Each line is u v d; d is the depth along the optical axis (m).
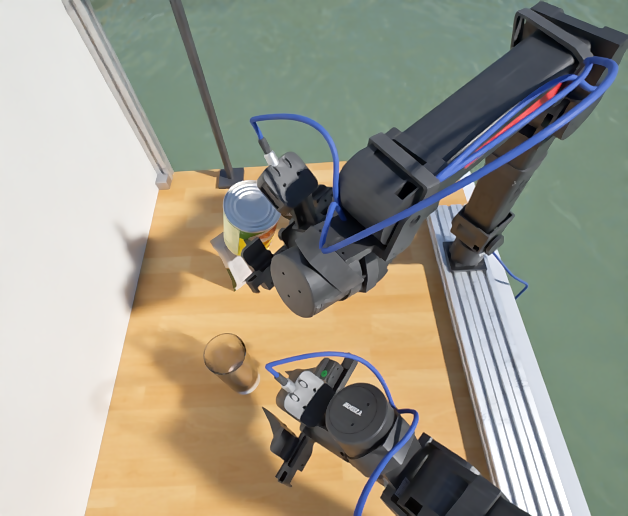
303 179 0.372
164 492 0.586
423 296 0.733
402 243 0.318
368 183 0.290
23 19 0.505
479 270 0.717
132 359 0.700
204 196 0.899
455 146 0.294
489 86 0.315
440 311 0.715
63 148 0.572
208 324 0.728
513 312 0.708
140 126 0.791
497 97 0.309
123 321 0.720
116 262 0.706
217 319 0.732
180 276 0.787
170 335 0.720
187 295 0.763
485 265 0.719
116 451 0.620
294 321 0.721
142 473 0.602
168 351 0.704
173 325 0.731
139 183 0.817
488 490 0.294
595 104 0.390
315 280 0.303
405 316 0.713
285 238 0.414
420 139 0.303
